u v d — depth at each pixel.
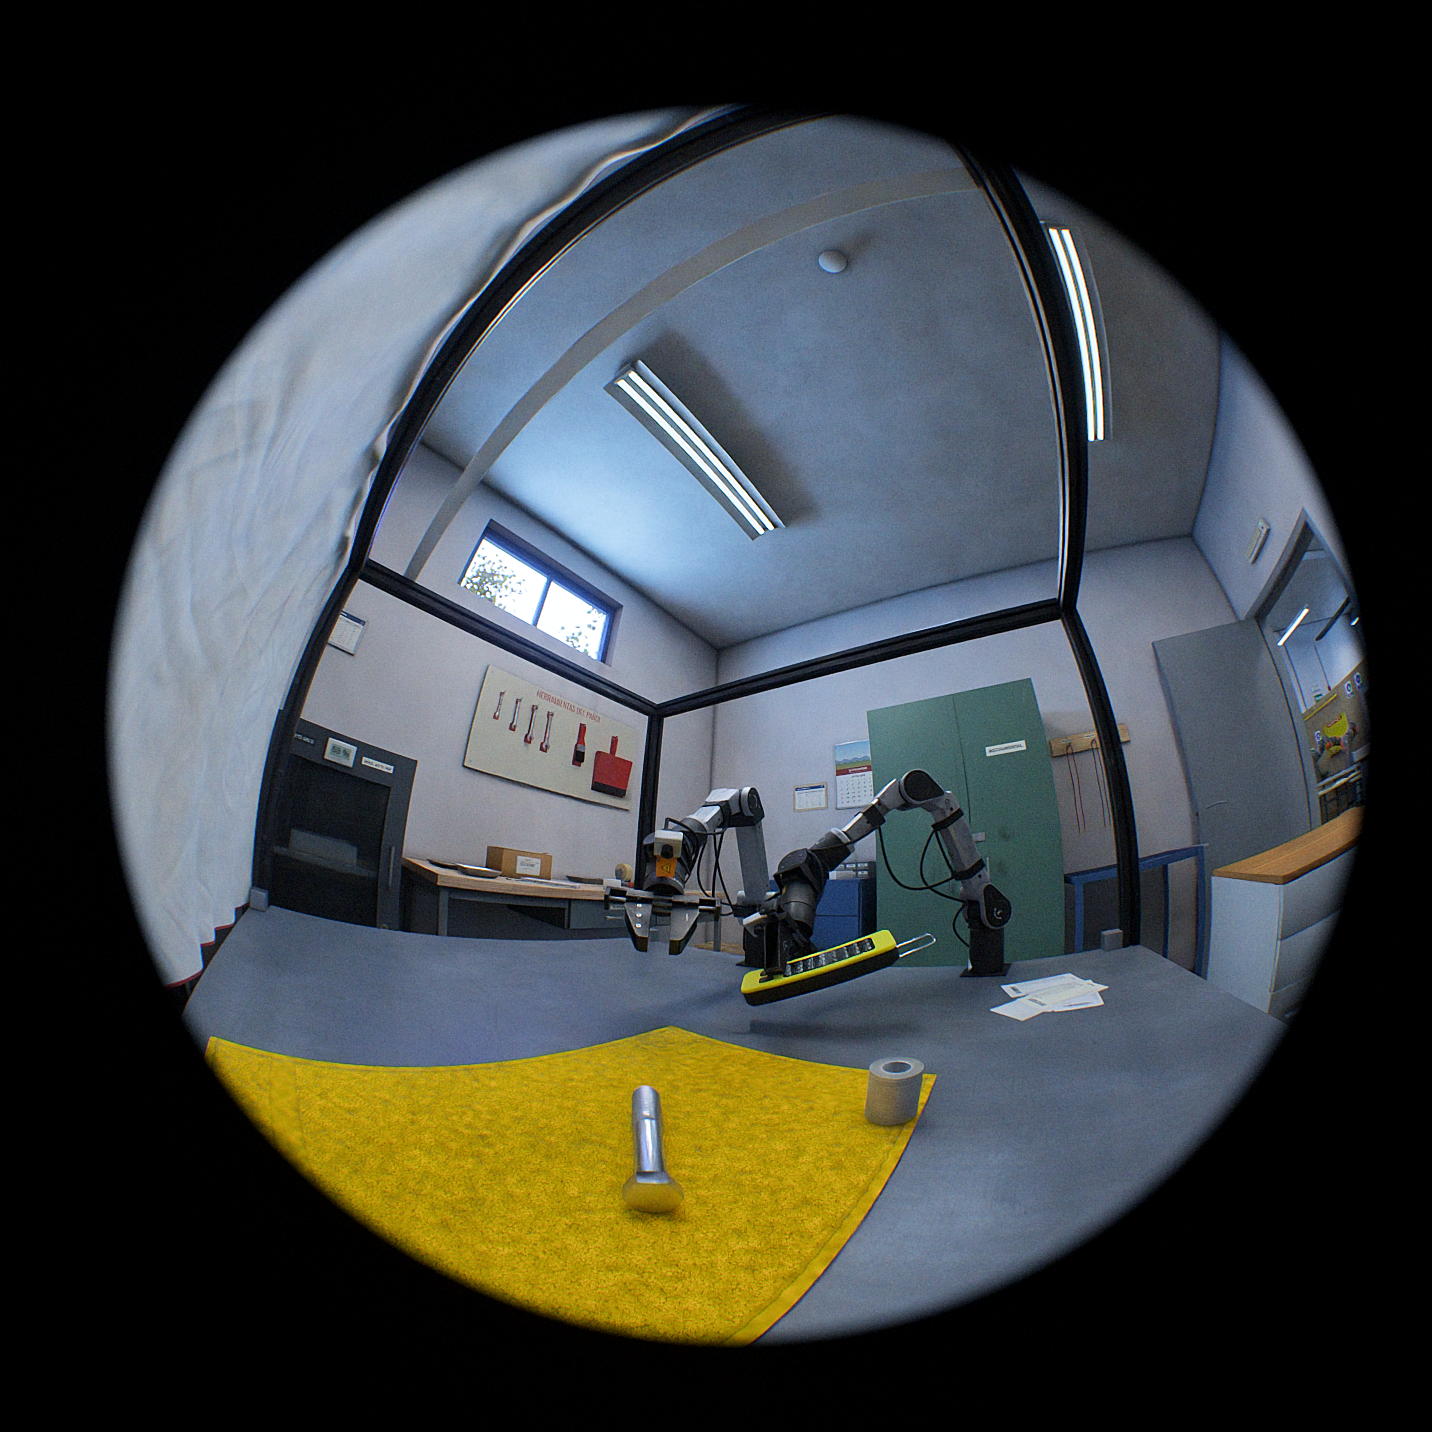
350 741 0.849
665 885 0.499
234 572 0.135
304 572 0.338
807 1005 0.525
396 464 0.390
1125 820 0.525
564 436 1.575
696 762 3.045
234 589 0.144
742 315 1.040
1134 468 1.232
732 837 2.887
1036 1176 0.075
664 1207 0.100
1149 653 1.599
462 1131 0.124
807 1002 0.540
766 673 1.136
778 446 1.698
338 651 1.101
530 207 0.094
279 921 0.309
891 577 2.578
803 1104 0.233
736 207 0.546
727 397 1.439
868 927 1.864
